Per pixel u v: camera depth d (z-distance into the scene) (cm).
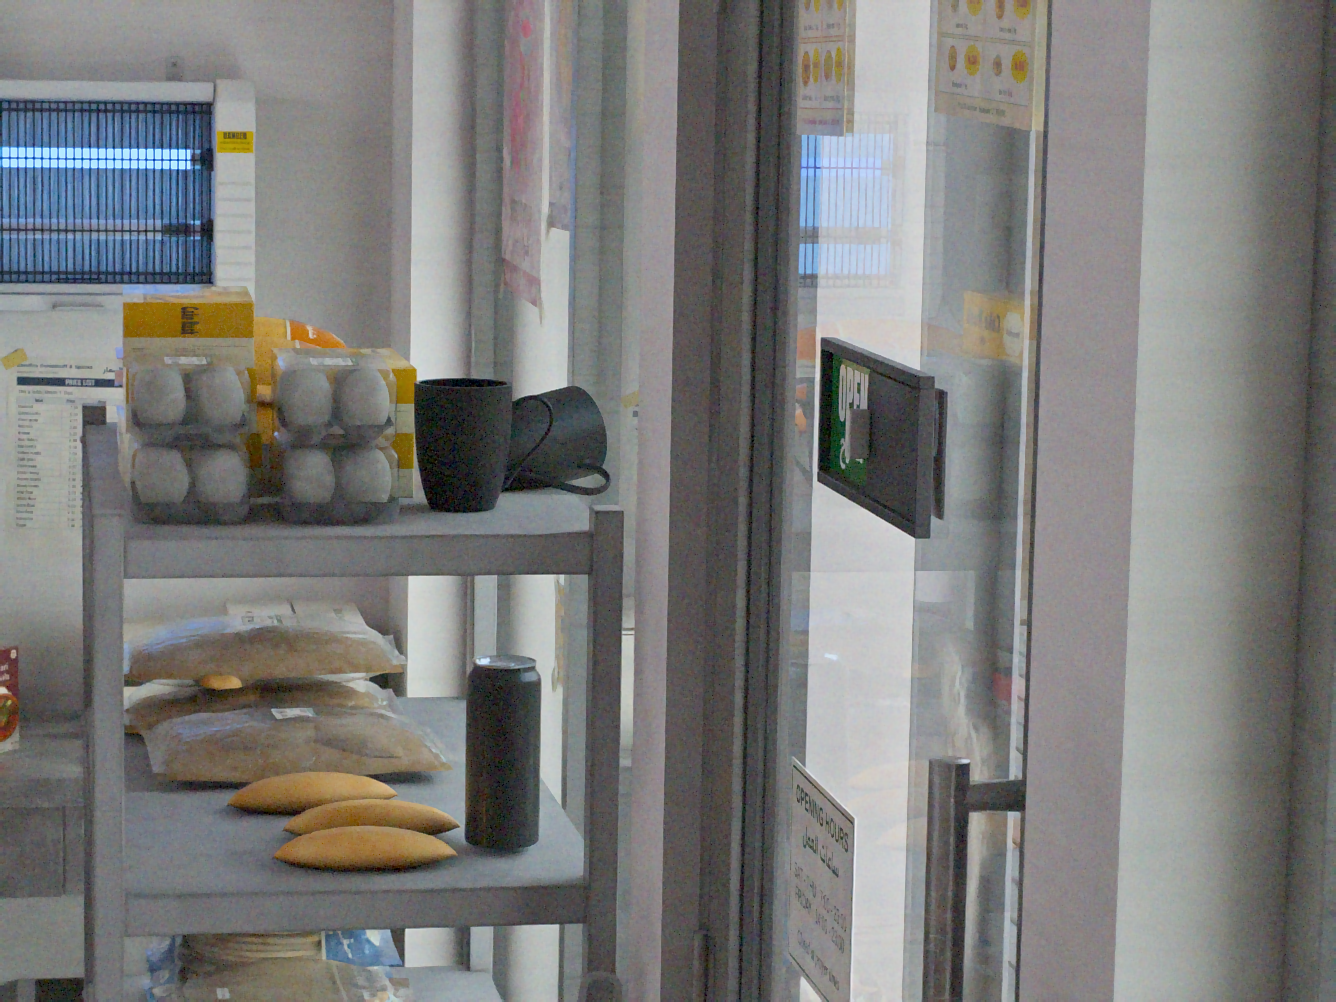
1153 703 154.3
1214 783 155.4
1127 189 153.3
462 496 293.6
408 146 459.3
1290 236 152.5
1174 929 156.0
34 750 454.9
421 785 323.8
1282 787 156.0
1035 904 168.2
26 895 443.8
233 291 310.9
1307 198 152.4
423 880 287.3
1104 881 157.2
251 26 475.2
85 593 356.6
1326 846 151.9
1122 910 155.4
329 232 480.9
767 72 251.6
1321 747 151.9
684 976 272.5
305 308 481.8
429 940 469.5
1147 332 151.9
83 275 464.5
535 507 298.2
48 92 460.6
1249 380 153.1
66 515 479.6
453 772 329.8
